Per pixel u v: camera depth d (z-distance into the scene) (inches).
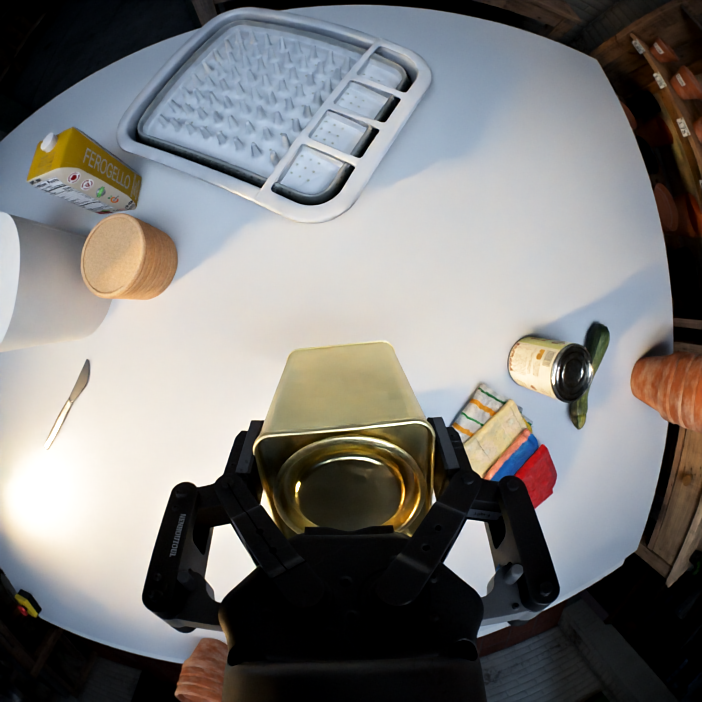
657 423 20.91
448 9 28.18
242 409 17.57
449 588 3.46
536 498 19.25
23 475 16.60
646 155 24.81
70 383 16.35
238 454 5.77
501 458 17.78
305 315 17.24
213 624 3.13
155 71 13.93
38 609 17.67
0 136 25.66
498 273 17.84
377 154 13.55
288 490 6.20
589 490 20.76
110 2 28.60
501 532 4.84
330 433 5.61
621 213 18.10
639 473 21.40
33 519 17.10
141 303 16.29
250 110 13.84
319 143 13.45
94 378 16.50
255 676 1.97
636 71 18.98
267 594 3.42
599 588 54.97
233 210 16.15
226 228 16.25
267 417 6.20
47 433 16.52
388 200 16.80
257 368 17.37
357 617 3.19
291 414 6.10
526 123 16.70
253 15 11.83
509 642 62.19
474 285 17.81
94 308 14.55
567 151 17.16
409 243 17.21
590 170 17.47
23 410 16.08
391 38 15.13
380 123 13.39
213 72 13.25
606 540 22.11
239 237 16.39
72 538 17.63
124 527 17.87
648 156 24.60
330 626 3.08
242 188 13.41
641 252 18.66
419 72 13.00
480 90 16.16
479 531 20.04
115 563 18.19
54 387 16.23
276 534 3.99
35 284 9.26
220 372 17.22
